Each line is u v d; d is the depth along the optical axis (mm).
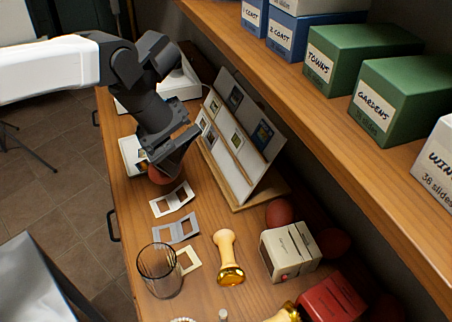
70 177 1803
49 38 1446
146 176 732
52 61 313
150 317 495
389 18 391
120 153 788
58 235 1506
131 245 596
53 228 1535
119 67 377
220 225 636
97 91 1008
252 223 640
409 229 191
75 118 2235
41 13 2585
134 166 751
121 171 742
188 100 968
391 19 389
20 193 1698
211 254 587
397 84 219
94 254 1441
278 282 546
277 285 542
